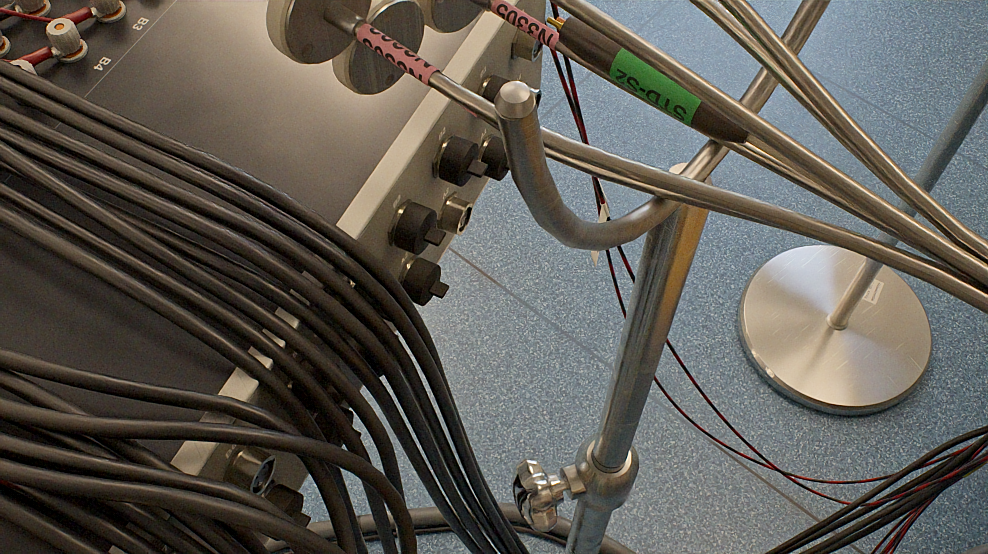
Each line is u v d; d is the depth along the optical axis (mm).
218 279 375
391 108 444
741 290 1561
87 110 412
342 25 344
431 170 456
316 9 343
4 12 454
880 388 1442
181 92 448
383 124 439
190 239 405
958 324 1532
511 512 1340
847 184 290
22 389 346
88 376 348
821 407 1435
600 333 1517
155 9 476
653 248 384
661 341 445
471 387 1466
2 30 468
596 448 569
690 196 307
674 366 1488
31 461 329
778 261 1559
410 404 440
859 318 1503
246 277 375
